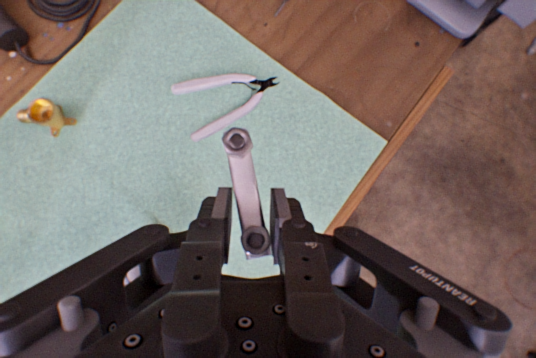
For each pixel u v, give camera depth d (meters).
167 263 0.120
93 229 0.408
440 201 1.423
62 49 0.445
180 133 0.435
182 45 0.455
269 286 0.095
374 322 0.084
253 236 0.149
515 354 1.346
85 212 0.411
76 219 0.408
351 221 1.378
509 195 1.453
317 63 0.472
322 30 0.481
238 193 0.158
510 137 1.498
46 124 0.395
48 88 0.431
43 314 0.082
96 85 0.437
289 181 0.438
